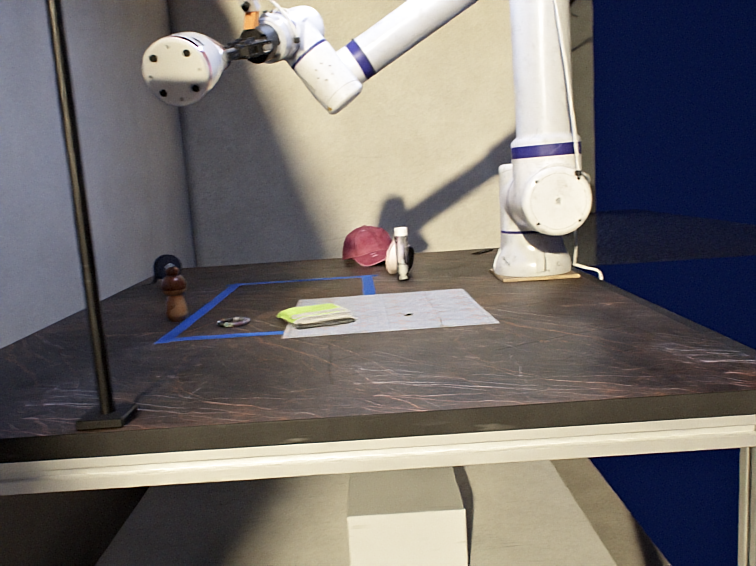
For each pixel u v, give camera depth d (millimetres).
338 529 1682
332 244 3325
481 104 3226
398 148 3255
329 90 1538
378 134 3245
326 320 1379
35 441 855
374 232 2290
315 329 1342
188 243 3218
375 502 1456
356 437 858
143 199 2619
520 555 1519
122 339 1372
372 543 1411
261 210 3297
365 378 1004
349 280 1942
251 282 2027
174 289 1494
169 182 2976
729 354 1004
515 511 1713
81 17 2145
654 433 881
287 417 862
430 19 1658
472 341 1176
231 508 1827
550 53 1515
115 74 2408
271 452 870
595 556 1497
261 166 3264
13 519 1572
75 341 1382
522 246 1752
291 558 1568
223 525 1739
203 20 3159
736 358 983
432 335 1237
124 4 2549
